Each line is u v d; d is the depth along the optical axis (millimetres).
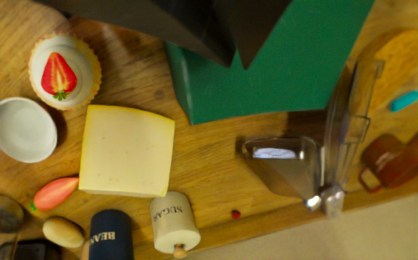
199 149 224
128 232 335
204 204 353
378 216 267
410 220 218
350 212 306
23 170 203
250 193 325
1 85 95
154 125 152
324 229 332
